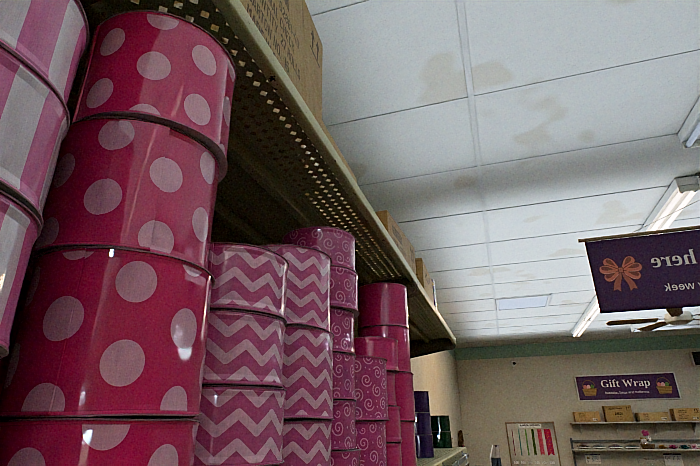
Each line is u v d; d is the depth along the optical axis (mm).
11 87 216
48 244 307
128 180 324
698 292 2422
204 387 392
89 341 278
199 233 357
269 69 504
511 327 6834
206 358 404
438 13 1585
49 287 292
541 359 8120
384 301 1095
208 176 380
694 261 2480
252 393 405
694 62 1819
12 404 268
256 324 433
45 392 264
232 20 443
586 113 2110
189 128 359
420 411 1473
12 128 215
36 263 314
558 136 2277
